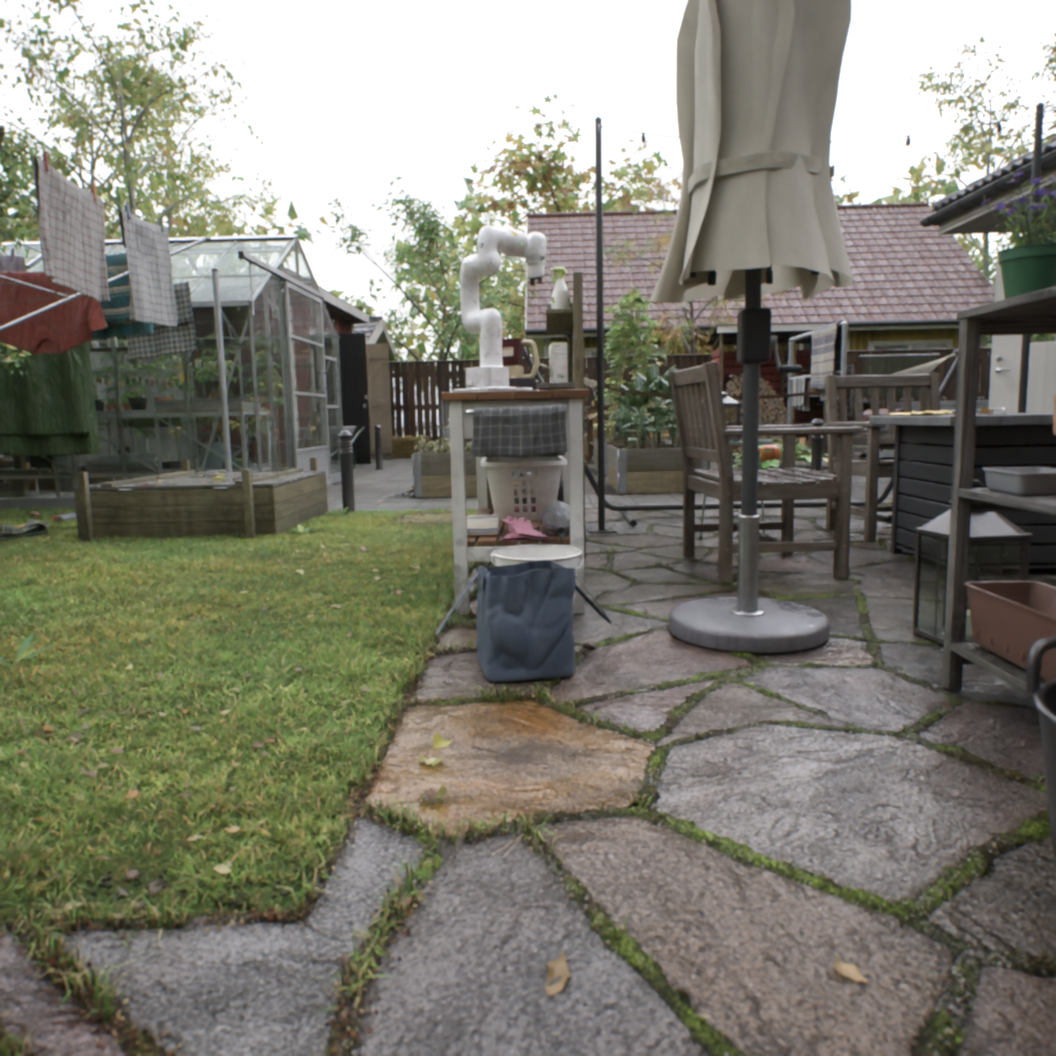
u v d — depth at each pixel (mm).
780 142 2187
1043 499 1672
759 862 1248
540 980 1004
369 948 1024
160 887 1198
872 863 1245
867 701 1937
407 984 1001
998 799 1441
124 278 4344
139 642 2548
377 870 1255
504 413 2650
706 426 3418
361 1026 935
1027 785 1493
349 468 5923
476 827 1378
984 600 1864
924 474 3577
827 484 3279
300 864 1280
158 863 1291
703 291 2643
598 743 1723
